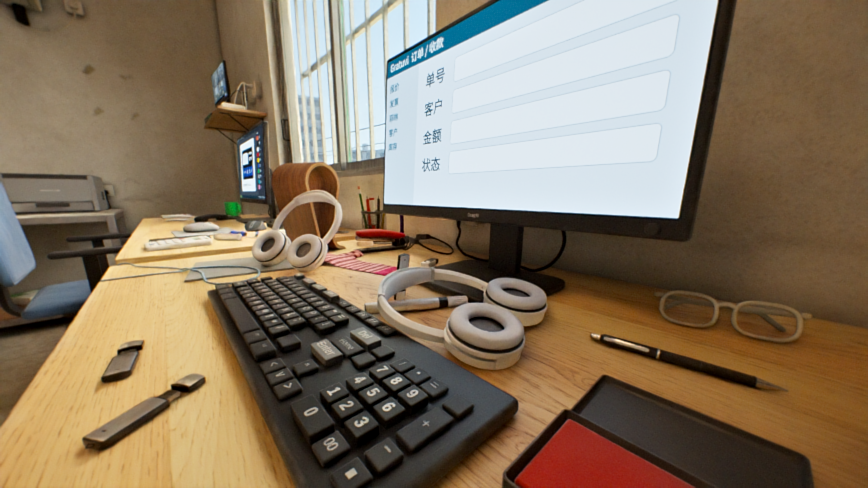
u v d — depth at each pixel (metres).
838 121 0.342
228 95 2.114
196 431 0.193
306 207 0.705
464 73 0.464
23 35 1.996
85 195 1.974
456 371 0.237
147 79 2.429
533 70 0.380
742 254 0.418
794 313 0.305
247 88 2.234
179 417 0.205
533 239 0.657
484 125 0.443
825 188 0.356
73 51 2.151
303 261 0.561
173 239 0.869
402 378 0.216
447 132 0.500
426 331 0.290
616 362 0.275
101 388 0.234
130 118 2.401
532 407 0.217
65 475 0.161
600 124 0.328
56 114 2.146
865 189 0.335
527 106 0.390
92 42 2.204
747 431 0.183
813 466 0.168
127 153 2.422
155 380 0.245
